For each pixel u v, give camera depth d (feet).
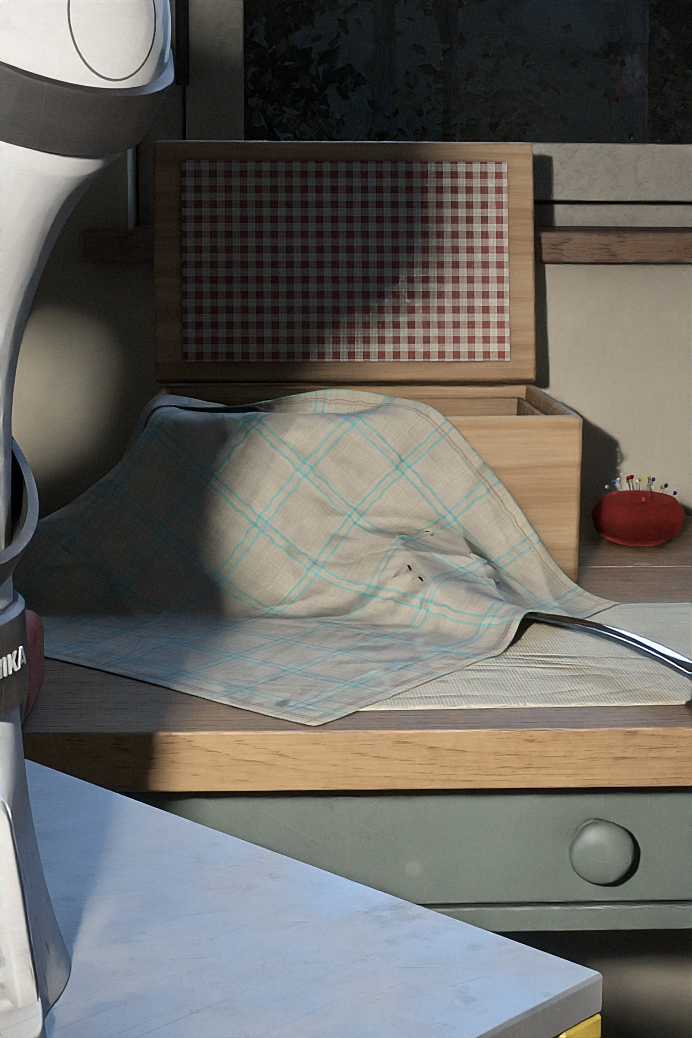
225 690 3.439
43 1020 2.008
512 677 3.539
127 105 1.760
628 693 3.435
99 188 5.073
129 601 4.044
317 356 4.758
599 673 3.569
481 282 4.796
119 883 2.467
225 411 4.358
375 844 3.508
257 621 3.957
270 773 3.222
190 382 4.746
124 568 4.063
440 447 4.166
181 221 4.744
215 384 5.190
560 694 3.427
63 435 5.198
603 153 5.440
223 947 2.268
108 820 2.703
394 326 4.776
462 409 4.744
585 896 3.547
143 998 2.127
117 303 5.134
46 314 5.131
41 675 3.366
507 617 3.786
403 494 4.180
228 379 4.747
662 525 4.722
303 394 4.249
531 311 4.812
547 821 3.514
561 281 5.178
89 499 4.057
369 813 3.495
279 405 4.273
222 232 4.745
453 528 4.170
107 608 4.025
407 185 4.786
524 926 3.553
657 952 5.576
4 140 1.707
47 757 3.199
